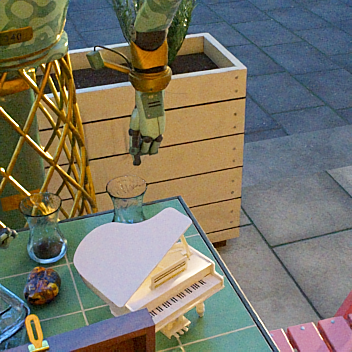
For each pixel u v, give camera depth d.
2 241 0.744
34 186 1.245
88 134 1.642
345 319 1.184
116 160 1.710
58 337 0.531
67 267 0.864
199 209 1.889
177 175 1.799
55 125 1.288
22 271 0.858
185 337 0.752
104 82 1.736
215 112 1.730
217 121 1.747
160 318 0.688
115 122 1.649
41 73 1.807
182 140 1.743
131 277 0.697
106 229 0.749
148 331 0.547
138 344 0.587
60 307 0.798
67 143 1.636
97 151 1.677
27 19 0.886
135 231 0.730
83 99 1.587
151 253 0.704
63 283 0.837
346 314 1.177
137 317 0.551
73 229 0.937
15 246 0.904
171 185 1.811
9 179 1.030
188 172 1.806
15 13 0.868
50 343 0.526
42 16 0.902
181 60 1.875
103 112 1.623
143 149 0.998
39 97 1.003
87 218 0.959
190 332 0.759
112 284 0.702
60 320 0.779
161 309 0.700
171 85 1.645
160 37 0.910
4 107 1.135
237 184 1.885
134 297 0.692
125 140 1.687
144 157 1.733
